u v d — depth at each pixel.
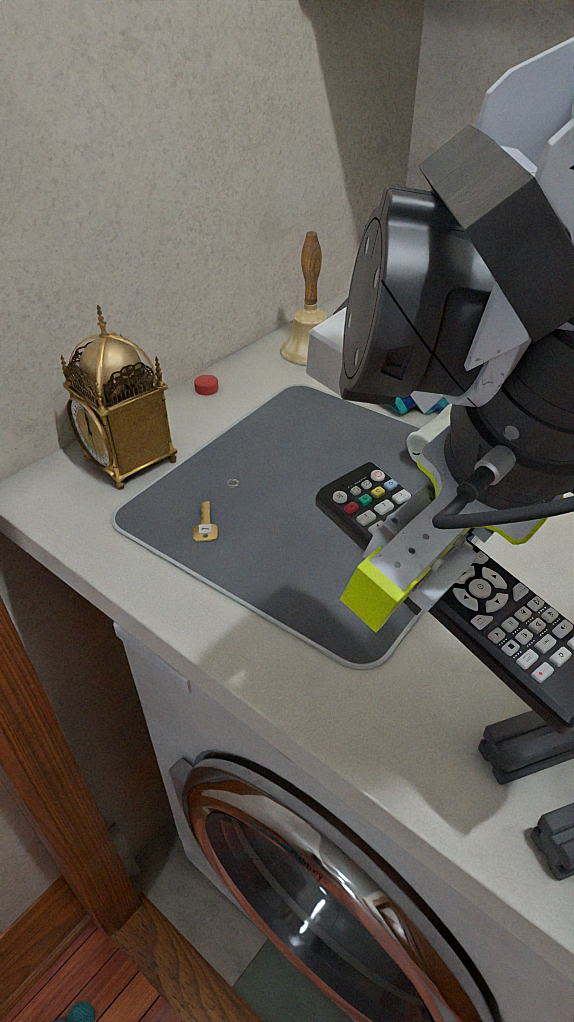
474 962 0.651
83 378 0.623
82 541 0.630
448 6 0.888
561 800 0.440
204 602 0.572
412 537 0.275
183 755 0.941
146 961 1.204
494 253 0.179
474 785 0.448
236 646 0.536
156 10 0.613
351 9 0.804
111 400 0.625
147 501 0.667
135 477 0.702
